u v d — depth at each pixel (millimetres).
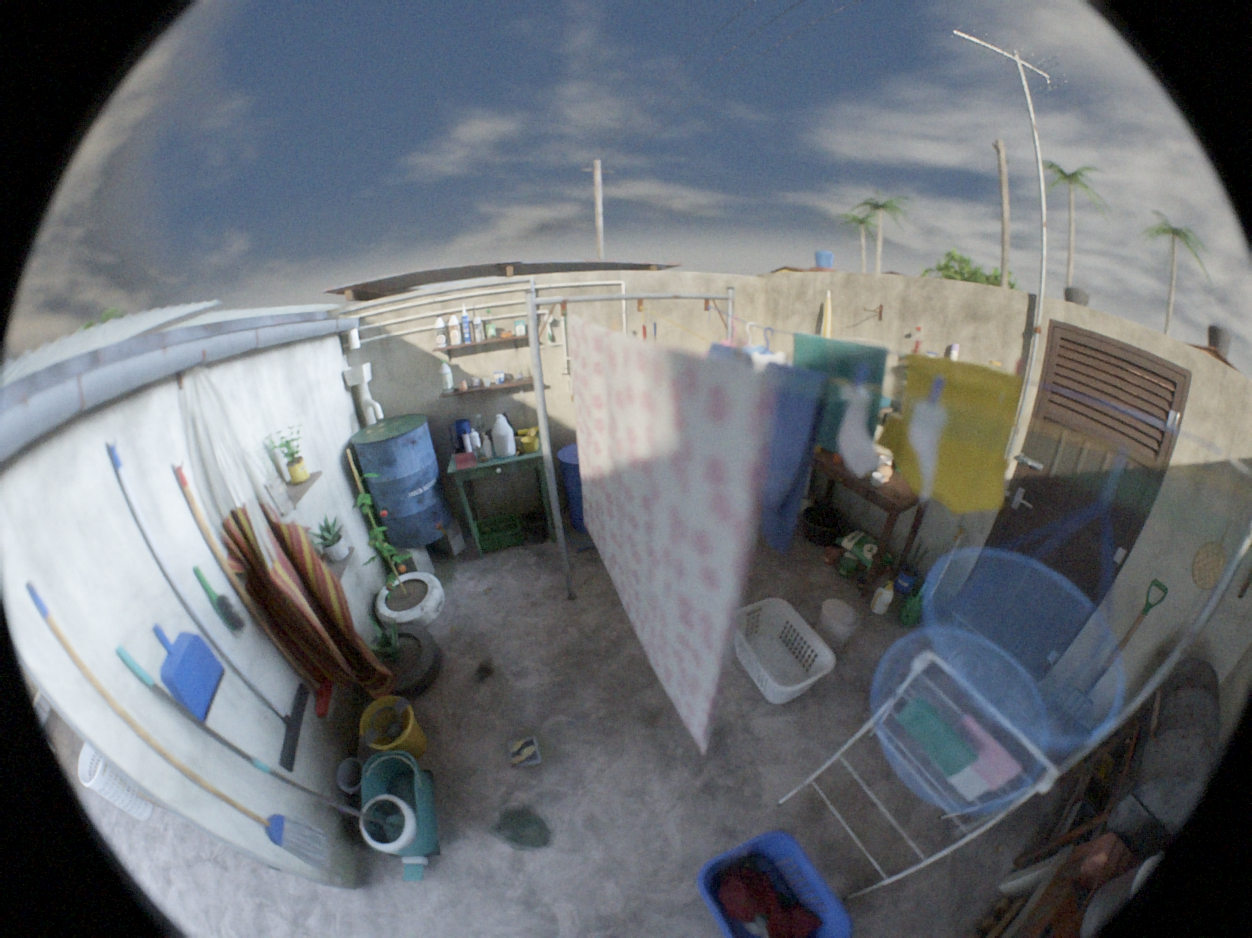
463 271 2619
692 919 708
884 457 2290
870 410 1080
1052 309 1026
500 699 1678
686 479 696
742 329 3370
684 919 711
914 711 790
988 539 1664
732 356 1129
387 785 1071
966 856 597
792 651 1857
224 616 701
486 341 2463
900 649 1782
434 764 1278
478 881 801
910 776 1080
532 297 1567
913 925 422
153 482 481
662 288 2934
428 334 2414
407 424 2295
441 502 2536
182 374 619
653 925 693
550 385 2950
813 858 869
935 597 2078
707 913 726
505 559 2780
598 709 1657
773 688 1537
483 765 1321
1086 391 955
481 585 2500
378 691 1363
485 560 2762
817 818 1033
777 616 1984
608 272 2722
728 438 543
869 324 2288
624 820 1129
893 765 1162
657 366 730
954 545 1917
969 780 631
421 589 2258
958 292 1560
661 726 1563
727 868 866
